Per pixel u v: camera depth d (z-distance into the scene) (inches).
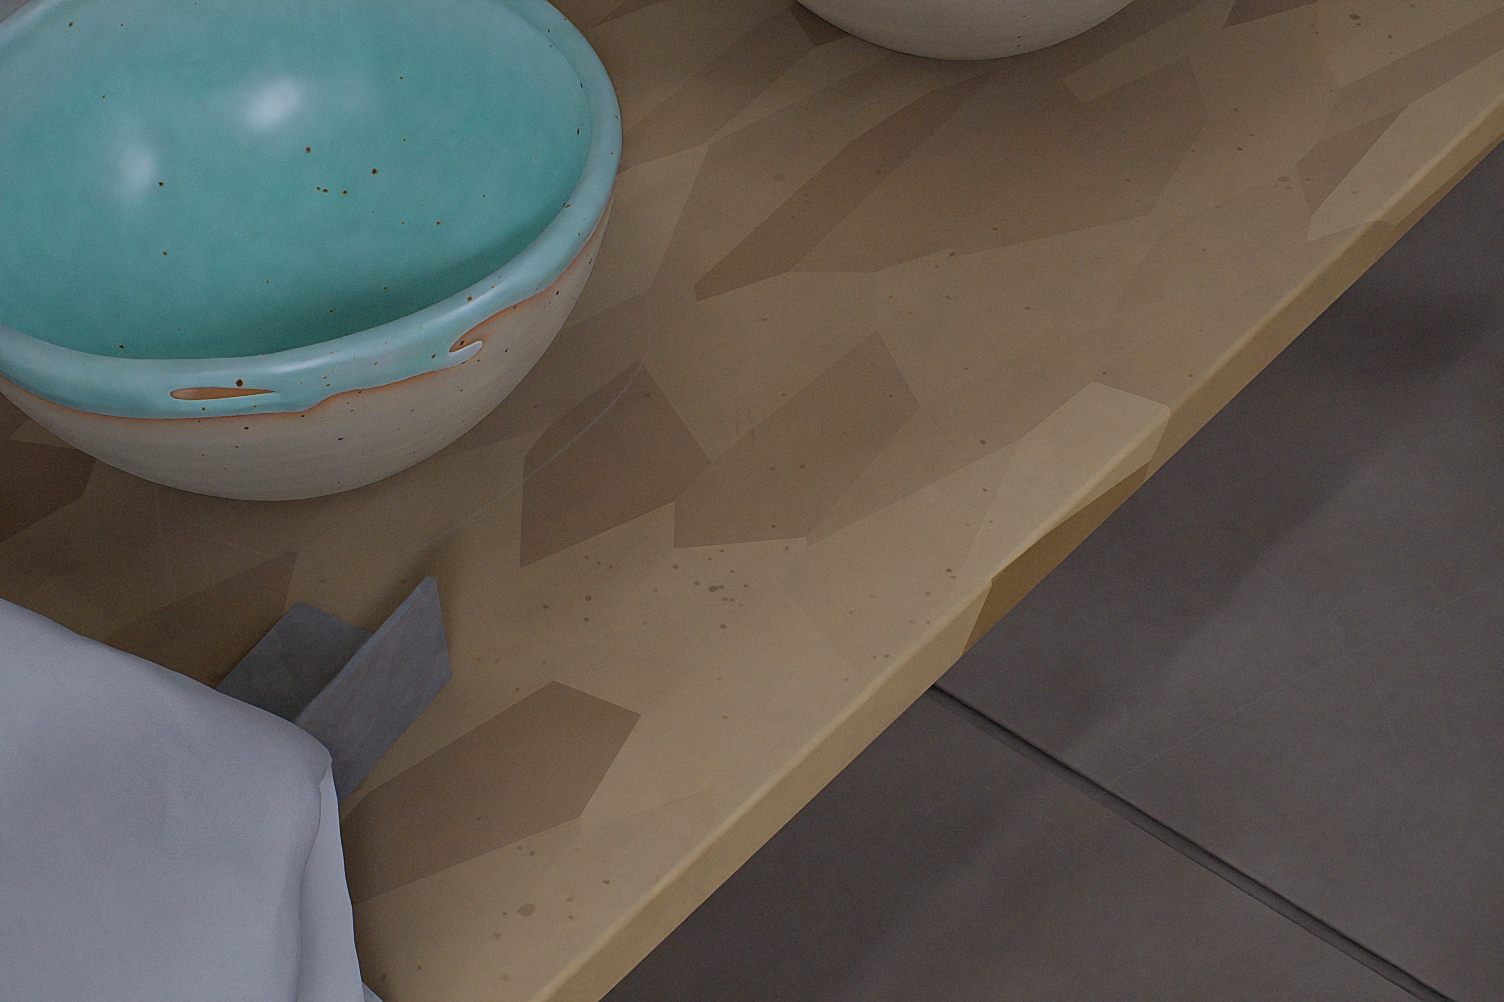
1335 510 33.28
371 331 21.10
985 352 25.01
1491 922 29.00
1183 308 25.34
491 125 25.12
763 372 24.92
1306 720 31.01
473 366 21.87
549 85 24.49
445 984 20.39
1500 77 27.62
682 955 29.06
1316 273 25.66
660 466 24.12
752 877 29.74
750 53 28.28
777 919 29.34
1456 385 34.73
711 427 24.44
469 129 25.27
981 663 31.76
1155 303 25.40
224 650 22.78
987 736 31.00
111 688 19.37
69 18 24.53
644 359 25.09
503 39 24.78
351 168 25.68
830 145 27.18
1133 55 28.05
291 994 18.62
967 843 29.96
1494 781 30.31
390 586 23.23
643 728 22.05
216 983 18.19
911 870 29.73
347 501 23.95
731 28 28.60
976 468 23.98
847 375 24.86
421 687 22.08
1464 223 36.92
